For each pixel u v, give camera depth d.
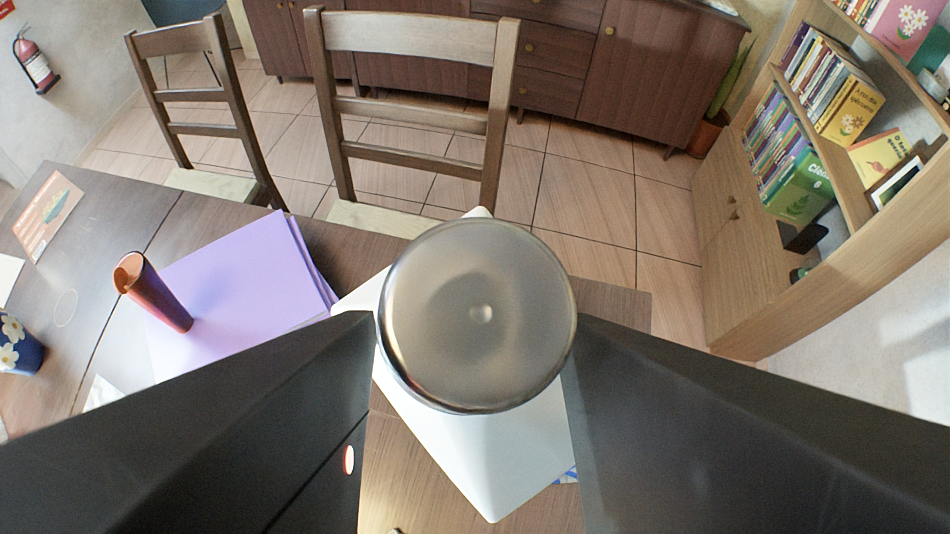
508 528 0.340
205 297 0.376
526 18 1.276
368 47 0.617
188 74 2.101
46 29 1.004
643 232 1.503
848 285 0.706
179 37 0.634
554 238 1.461
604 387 0.066
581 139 1.776
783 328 0.958
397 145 1.687
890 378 0.571
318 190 1.532
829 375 0.811
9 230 0.480
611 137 1.804
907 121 0.577
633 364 0.055
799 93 0.862
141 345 0.404
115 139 1.741
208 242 0.501
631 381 0.055
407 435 0.389
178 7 1.694
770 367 1.123
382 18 0.567
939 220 0.432
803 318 0.885
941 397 0.394
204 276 0.390
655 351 0.056
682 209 1.587
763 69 1.017
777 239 0.979
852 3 0.553
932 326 0.470
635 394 0.054
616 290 0.496
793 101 0.849
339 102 0.726
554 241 1.454
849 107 0.663
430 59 1.526
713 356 0.051
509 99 0.644
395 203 1.511
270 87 1.947
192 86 2.005
